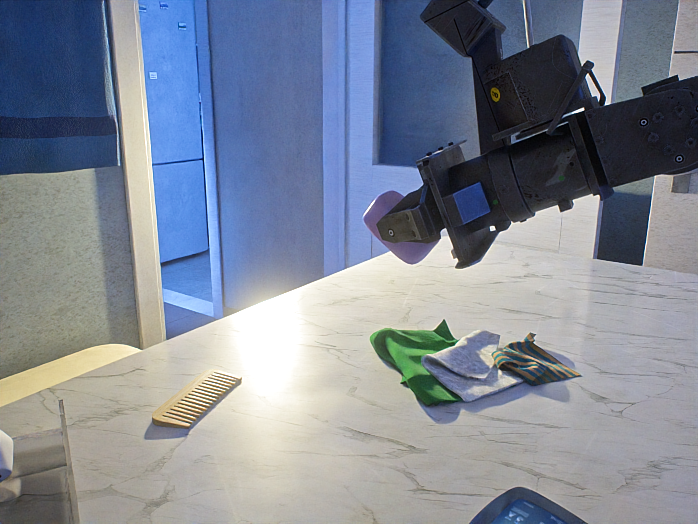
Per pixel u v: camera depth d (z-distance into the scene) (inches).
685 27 61.00
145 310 63.53
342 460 29.35
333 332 44.52
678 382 37.25
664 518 25.52
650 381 37.36
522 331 44.87
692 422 32.82
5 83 45.83
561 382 37.18
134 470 28.52
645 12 70.73
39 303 54.76
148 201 61.67
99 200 57.86
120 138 58.41
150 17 146.46
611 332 44.76
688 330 45.20
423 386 35.15
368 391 35.98
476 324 46.14
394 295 52.42
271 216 112.13
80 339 58.61
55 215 54.64
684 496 26.89
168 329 121.39
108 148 53.54
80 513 25.65
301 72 101.09
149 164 61.57
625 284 55.62
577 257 64.30
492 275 58.07
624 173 16.78
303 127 103.35
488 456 29.73
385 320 46.84
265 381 37.13
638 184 75.14
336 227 94.82
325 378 37.54
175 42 153.23
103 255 59.14
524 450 30.23
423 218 18.32
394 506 26.17
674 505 26.31
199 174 166.13
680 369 38.96
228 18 107.75
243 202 115.54
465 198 18.20
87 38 50.50
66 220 55.54
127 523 25.08
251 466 28.86
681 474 28.42
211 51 111.85
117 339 61.96
